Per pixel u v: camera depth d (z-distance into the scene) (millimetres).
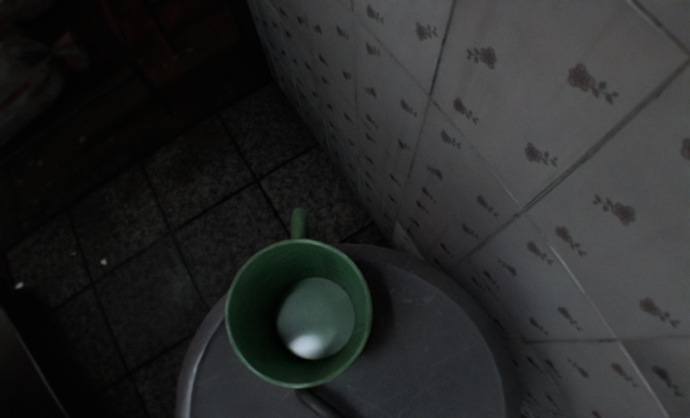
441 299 421
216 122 1183
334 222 1066
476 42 281
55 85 1199
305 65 777
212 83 1231
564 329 401
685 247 198
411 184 612
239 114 1189
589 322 345
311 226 1064
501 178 361
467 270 595
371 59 474
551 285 380
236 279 316
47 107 1225
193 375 399
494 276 509
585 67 203
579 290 335
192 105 1206
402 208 735
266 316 392
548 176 294
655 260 228
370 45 452
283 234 1059
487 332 405
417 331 411
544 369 515
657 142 184
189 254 1049
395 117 515
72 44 1206
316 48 647
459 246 569
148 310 1000
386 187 755
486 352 400
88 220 1092
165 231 1073
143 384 936
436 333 410
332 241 1049
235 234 1063
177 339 974
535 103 261
